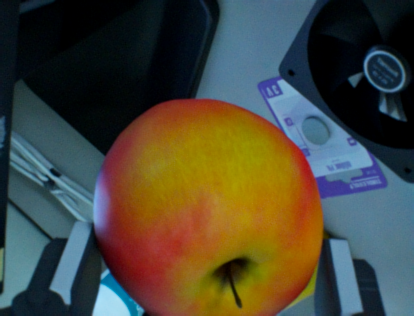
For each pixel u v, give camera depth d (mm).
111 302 606
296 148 212
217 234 191
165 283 196
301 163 208
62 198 743
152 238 193
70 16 592
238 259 205
